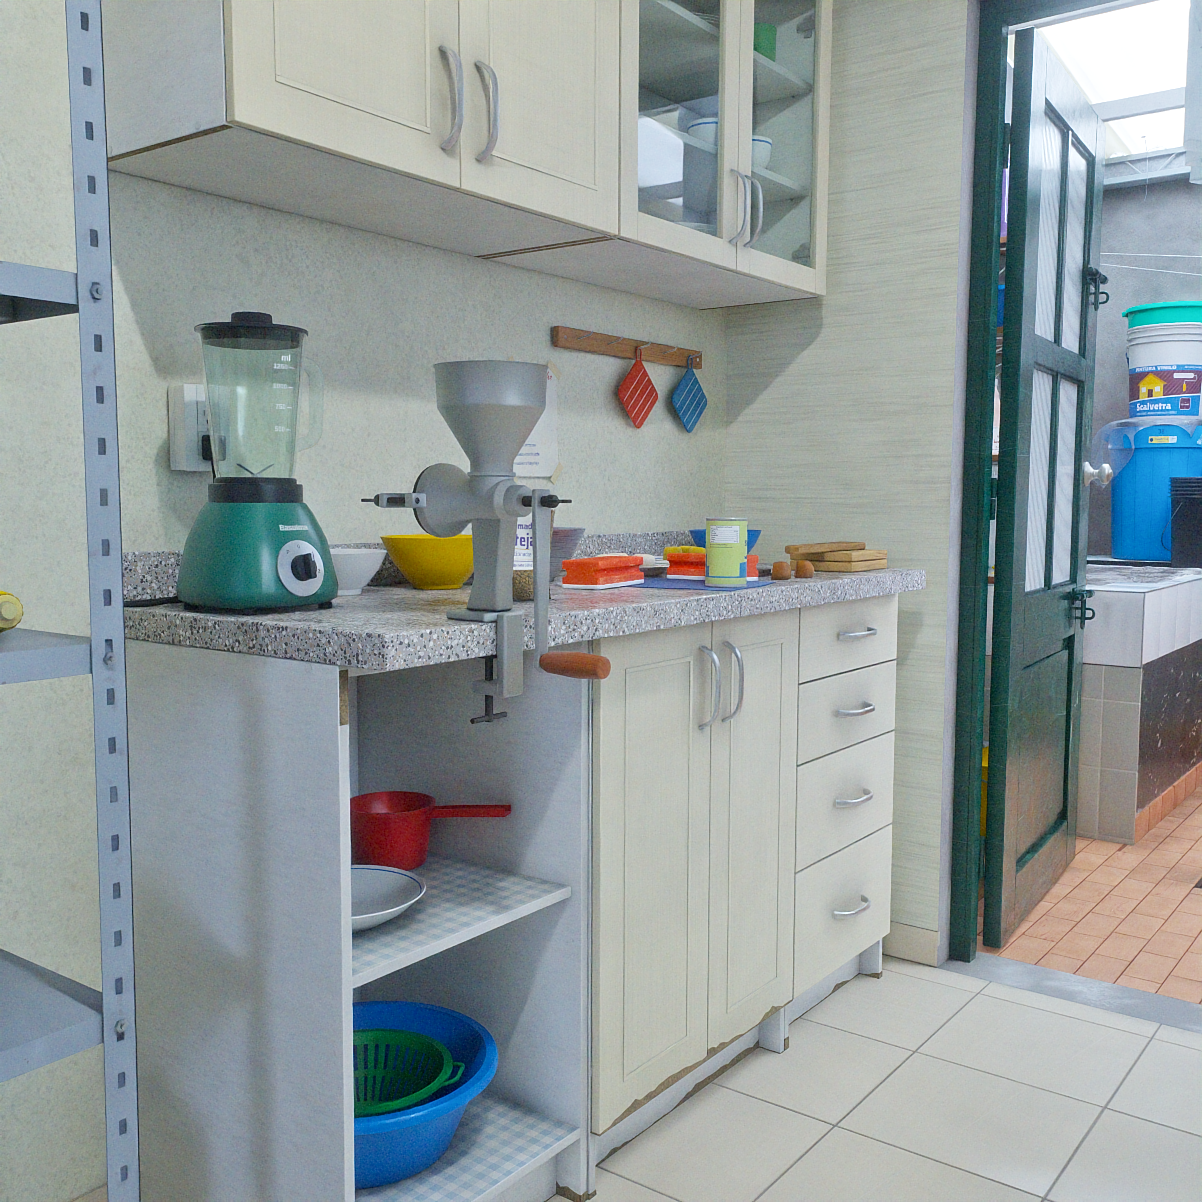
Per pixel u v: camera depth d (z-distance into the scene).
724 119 2.214
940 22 2.518
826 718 2.286
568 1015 1.760
